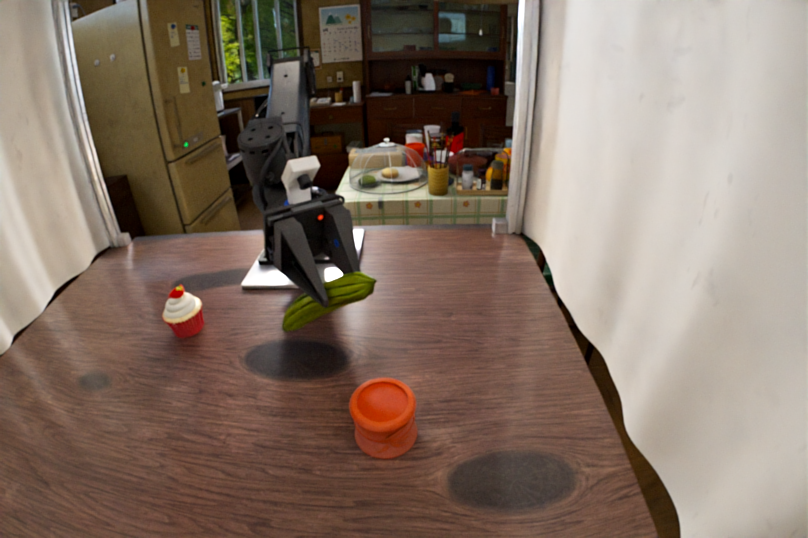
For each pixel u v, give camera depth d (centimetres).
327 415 42.9
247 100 353.9
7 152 48.3
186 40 177.2
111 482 31.5
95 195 73.9
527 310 59.4
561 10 53.2
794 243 18.3
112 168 180.0
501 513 32.1
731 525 19.9
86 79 150.9
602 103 43.8
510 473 35.9
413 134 193.1
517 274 68.3
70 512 26.8
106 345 51.1
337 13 313.4
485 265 71.1
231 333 55.2
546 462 36.6
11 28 41.0
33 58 49.7
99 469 32.5
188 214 199.1
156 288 65.6
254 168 43.1
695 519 25.5
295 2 305.4
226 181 247.0
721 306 25.4
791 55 15.3
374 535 30.5
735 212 23.2
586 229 51.9
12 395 38.7
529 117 68.7
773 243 20.1
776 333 20.1
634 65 35.1
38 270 58.6
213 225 229.8
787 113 16.9
